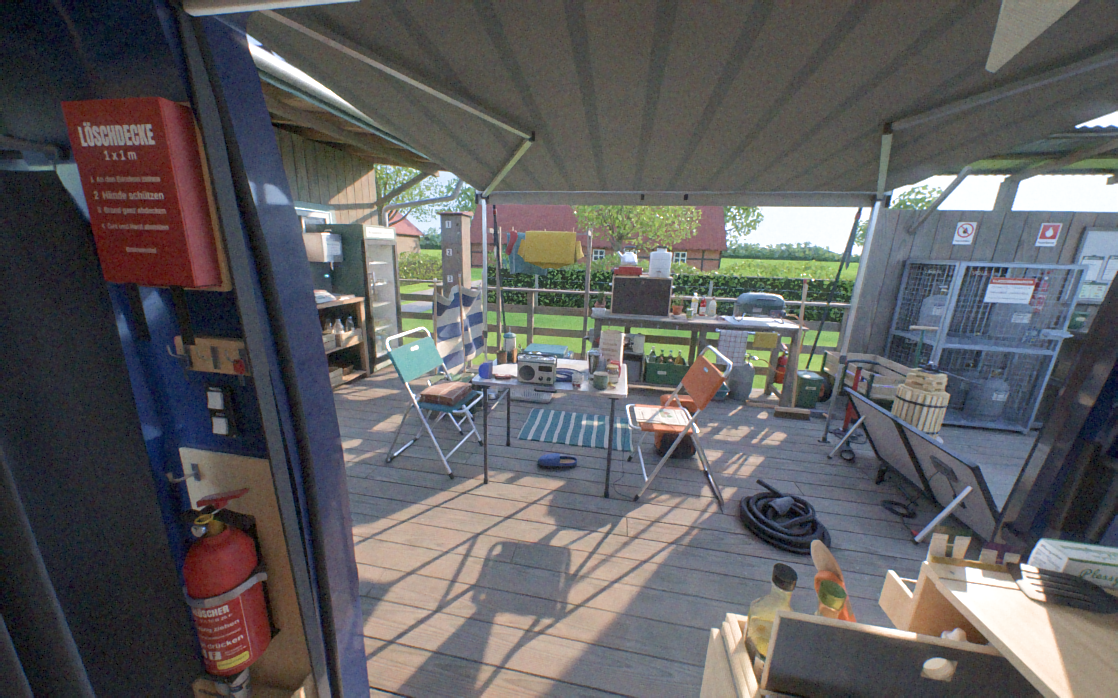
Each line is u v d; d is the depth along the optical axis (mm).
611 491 2367
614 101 1482
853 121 1557
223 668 761
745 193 2769
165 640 800
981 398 3431
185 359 699
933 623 581
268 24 1129
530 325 4536
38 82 587
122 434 700
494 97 1504
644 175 2462
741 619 645
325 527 862
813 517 2030
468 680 1310
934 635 585
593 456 2765
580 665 1368
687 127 1698
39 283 595
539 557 1843
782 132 1694
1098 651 447
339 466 893
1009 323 3254
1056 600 505
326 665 898
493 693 1274
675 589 1689
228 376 741
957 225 3599
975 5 929
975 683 483
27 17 552
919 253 3709
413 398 2372
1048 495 697
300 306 750
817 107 1457
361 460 2626
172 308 710
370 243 4105
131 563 731
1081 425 654
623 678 1330
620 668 1362
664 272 3729
